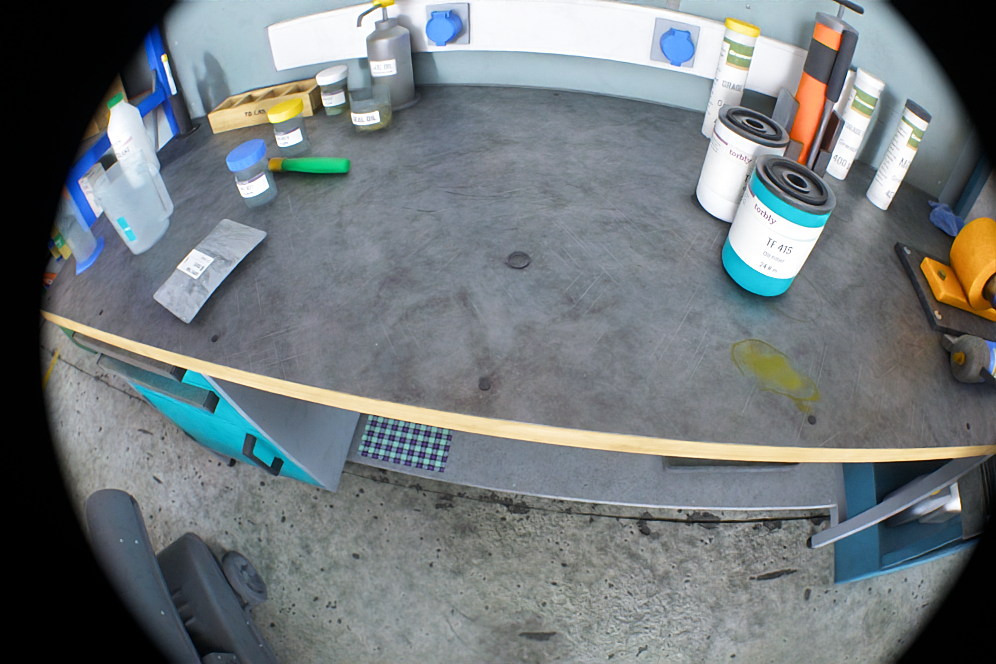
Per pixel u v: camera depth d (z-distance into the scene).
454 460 1.077
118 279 0.464
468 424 0.388
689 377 0.397
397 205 0.534
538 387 0.388
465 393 0.382
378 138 0.645
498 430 0.389
